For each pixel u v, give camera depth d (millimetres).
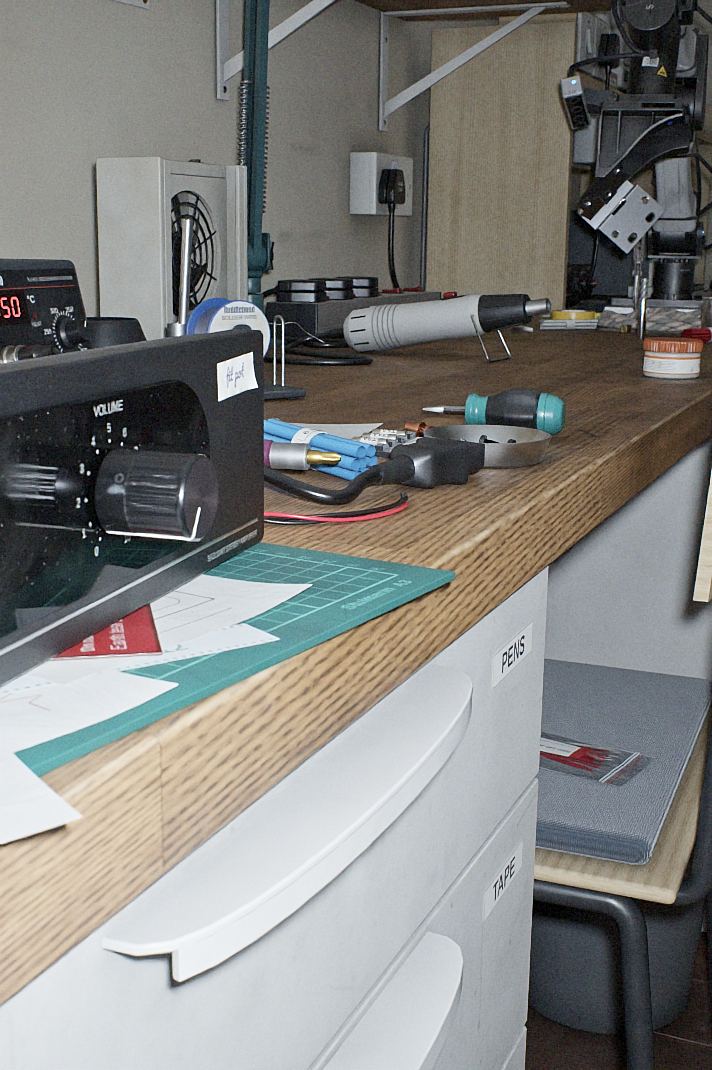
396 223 2081
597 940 1424
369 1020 482
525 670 644
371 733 447
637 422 871
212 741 343
